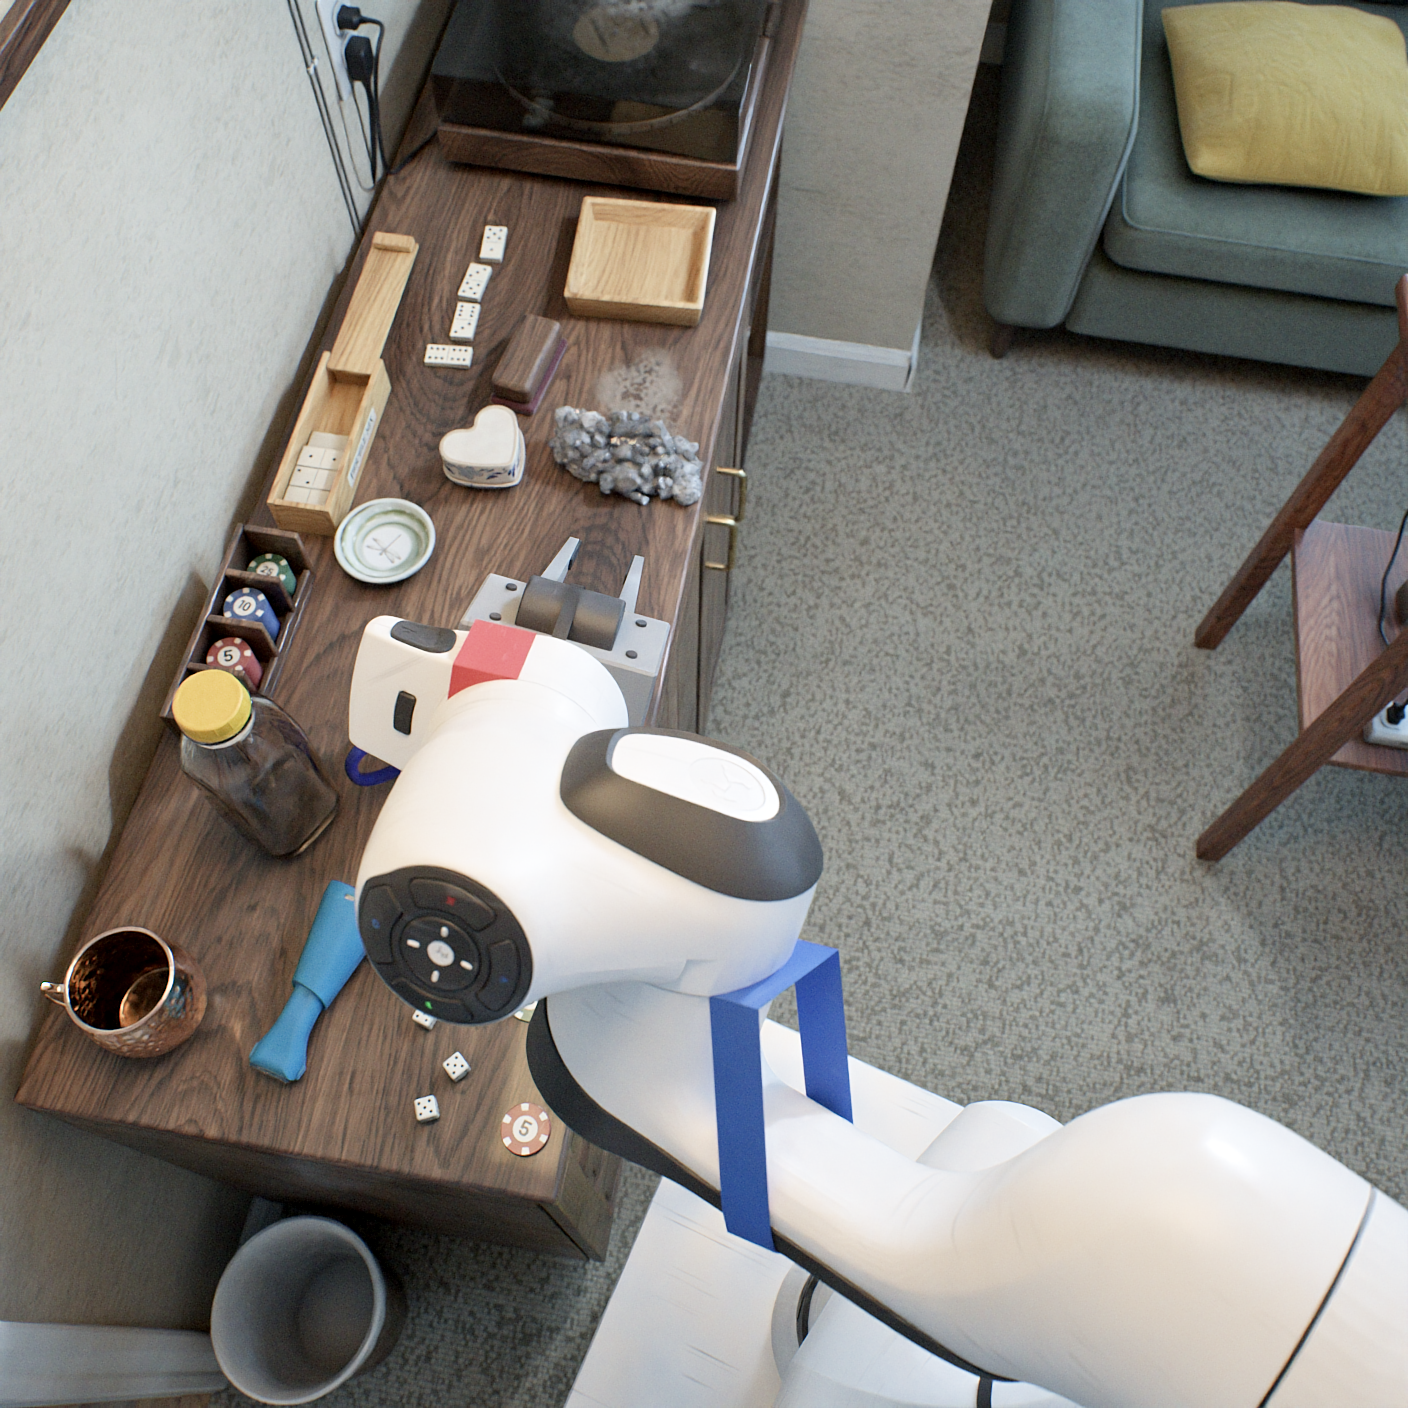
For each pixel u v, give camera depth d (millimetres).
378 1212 1472
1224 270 2076
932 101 1873
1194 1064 1849
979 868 1975
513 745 515
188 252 1118
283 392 1356
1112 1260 402
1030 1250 425
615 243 1454
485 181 1505
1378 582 1806
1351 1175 419
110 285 1008
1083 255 2125
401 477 1308
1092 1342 407
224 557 1171
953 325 2481
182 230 1102
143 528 1117
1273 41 2051
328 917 1047
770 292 2181
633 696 642
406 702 590
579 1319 1677
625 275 1432
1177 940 1932
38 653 991
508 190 1499
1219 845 1932
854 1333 672
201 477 1206
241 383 1257
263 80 1203
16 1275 1104
